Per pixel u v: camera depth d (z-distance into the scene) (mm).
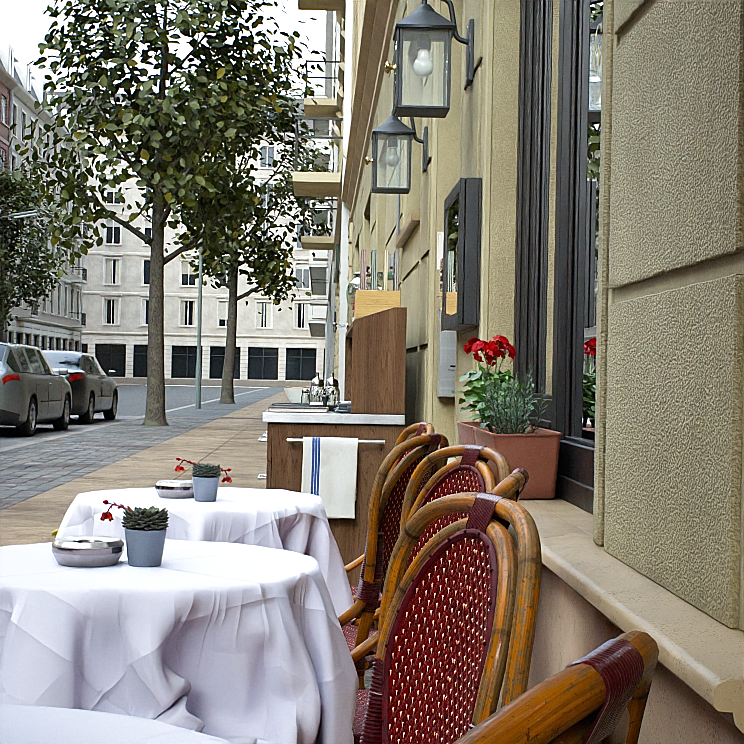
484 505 1519
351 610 3008
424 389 5804
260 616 2116
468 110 4250
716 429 1532
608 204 2179
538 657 2545
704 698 1294
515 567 1403
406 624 1624
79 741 1210
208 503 3445
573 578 1960
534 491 2985
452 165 5648
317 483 5713
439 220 5645
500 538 1445
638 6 1963
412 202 7626
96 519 3351
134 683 2055
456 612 1530
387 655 1635
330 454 5719
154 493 3700
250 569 2294
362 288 5921
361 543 5795
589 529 2419
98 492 3659
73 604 2030
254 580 2161
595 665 625
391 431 5802
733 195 1487
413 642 1603
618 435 2031
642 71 1926
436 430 5639
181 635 2093
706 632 1479
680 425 1685
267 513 3330
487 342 3486
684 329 1675
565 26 3165
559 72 3207
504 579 1389
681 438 1679
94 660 2061
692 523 1622
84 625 2042
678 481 1689
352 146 15527
